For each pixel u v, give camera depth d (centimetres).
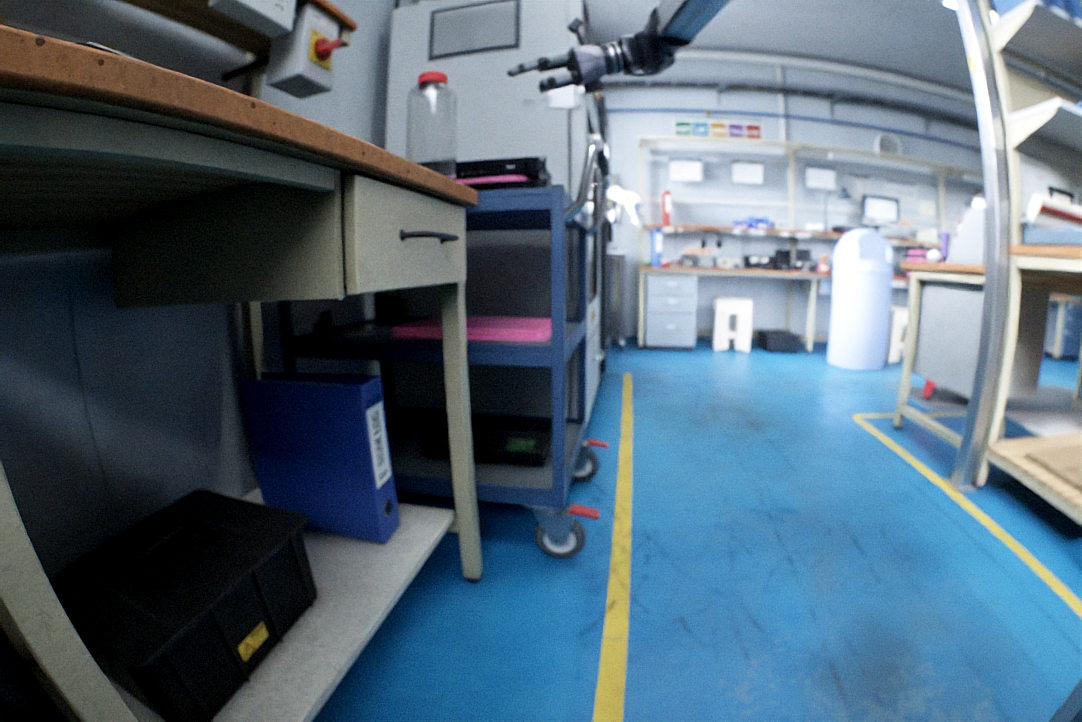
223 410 88.4
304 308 118.1
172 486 71.9
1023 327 115.5
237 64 75.1
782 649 68.1
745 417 200.8
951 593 70.0
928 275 149.1
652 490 136.4
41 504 40.4
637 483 141.4
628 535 112.1
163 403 71.3
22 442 38.4
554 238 85.7
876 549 93.3
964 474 112.1
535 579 94.9
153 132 20.7
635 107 395.9
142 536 45.4
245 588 44.3
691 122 389.9
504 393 154.6
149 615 32.0
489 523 118.5
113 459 57.9
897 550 90.9
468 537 90.5
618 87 388.7
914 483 123.1
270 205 44.6
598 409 218.2
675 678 65.1
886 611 71.3
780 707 54.9
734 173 383.3
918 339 163.3
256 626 44.9
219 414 87.1
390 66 138.4
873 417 190.2
